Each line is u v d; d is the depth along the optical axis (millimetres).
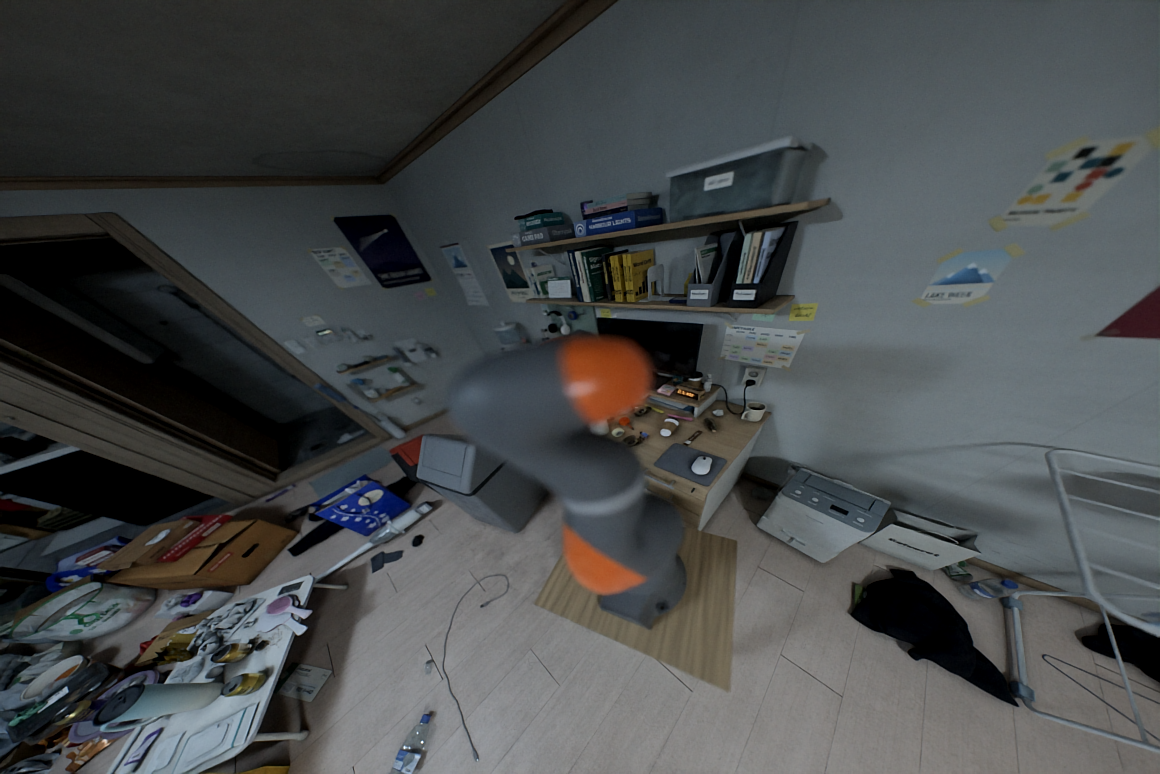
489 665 1118
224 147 1189
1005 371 739
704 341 1236
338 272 1962
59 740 1071
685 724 918
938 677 930
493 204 1435
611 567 409
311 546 1720
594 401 251
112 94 801
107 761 1031
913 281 728
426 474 1291
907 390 902
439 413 2945
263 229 1663
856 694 923
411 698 1066
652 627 646
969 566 1182
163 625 1438
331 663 1198
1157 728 793
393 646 1219
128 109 871
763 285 792
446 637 1218
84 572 1627
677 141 821
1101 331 609
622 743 902
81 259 2080
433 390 2803
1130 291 558
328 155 1430
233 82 829
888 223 686
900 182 634
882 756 815
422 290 2362
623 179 980
